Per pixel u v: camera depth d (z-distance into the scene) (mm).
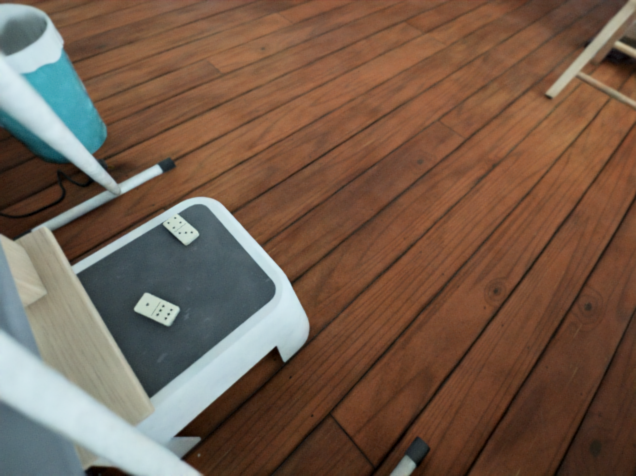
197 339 343
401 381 540
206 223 418
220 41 1024
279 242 660
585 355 587
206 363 332
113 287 364
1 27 604
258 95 898
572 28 1290
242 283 379
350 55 1040
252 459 469
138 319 348
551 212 761
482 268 666
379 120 884
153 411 300
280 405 508
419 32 1157
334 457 478
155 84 889
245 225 676
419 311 608
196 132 805
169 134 794
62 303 338
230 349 343
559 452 502
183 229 401
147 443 199
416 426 508
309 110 881
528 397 542
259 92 905
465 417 519
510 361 572
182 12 1099
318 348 559
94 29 1009
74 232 635
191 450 471
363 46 1075
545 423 523
